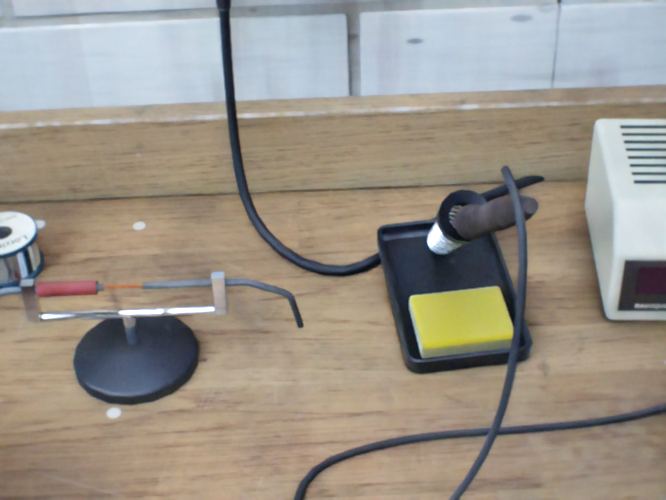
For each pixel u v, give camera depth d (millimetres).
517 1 888
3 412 749
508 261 846
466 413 736
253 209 865
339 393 753
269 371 770
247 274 844
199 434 730
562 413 734
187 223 892
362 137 887
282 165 901
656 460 702
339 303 818
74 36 894
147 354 763
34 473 710
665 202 756
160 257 862
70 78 916
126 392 747
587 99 874
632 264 757
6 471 712
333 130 883
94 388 752
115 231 887
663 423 724
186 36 897
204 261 857
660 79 928
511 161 903
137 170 901
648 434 718
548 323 796
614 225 758
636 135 810
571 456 707
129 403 750
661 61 918
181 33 895
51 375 773
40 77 915
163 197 917
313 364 774
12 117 881
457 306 781
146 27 891
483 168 907
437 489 692
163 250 868
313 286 832
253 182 910
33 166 896
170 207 907
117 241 878
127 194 914
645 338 782
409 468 704
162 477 705
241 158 862
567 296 816
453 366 760
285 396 752
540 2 889
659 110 878
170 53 905
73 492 698
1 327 810
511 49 909
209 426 735
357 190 916
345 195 912
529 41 905
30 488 701
